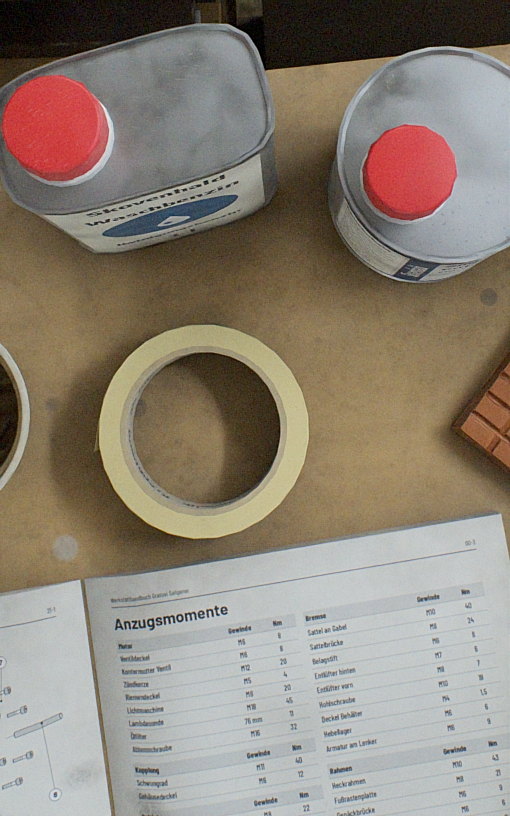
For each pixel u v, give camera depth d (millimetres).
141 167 499
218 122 502
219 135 502
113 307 656
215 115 503
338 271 659
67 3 1226
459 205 547
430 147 522
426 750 605
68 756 614
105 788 617
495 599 616
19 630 619
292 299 656
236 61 507
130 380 620
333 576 617
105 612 626
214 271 659
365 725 606
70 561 636
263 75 503
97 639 627
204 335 624
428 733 606
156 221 579
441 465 643
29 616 620
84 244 631
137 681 613
